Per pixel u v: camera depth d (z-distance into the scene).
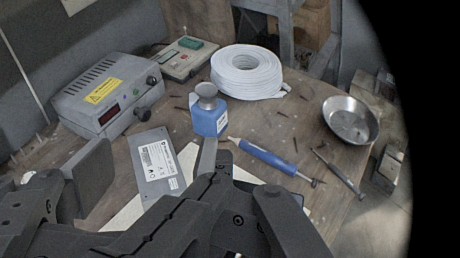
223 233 0.087
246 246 0.081
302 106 0.499
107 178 0.149
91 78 0.686
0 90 0.750
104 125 0.632
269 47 0.860
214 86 0.506
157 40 0.914
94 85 0.664
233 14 1.042
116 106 0.624
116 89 0.625
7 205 0.094
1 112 0.781
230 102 0.593
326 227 0.358
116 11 0.791
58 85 0.824
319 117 0.465
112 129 0.643
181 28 0.775
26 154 0.725
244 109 0.565
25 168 0.719
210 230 0.076
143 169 0.531
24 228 0.081
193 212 0.069
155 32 0.894
